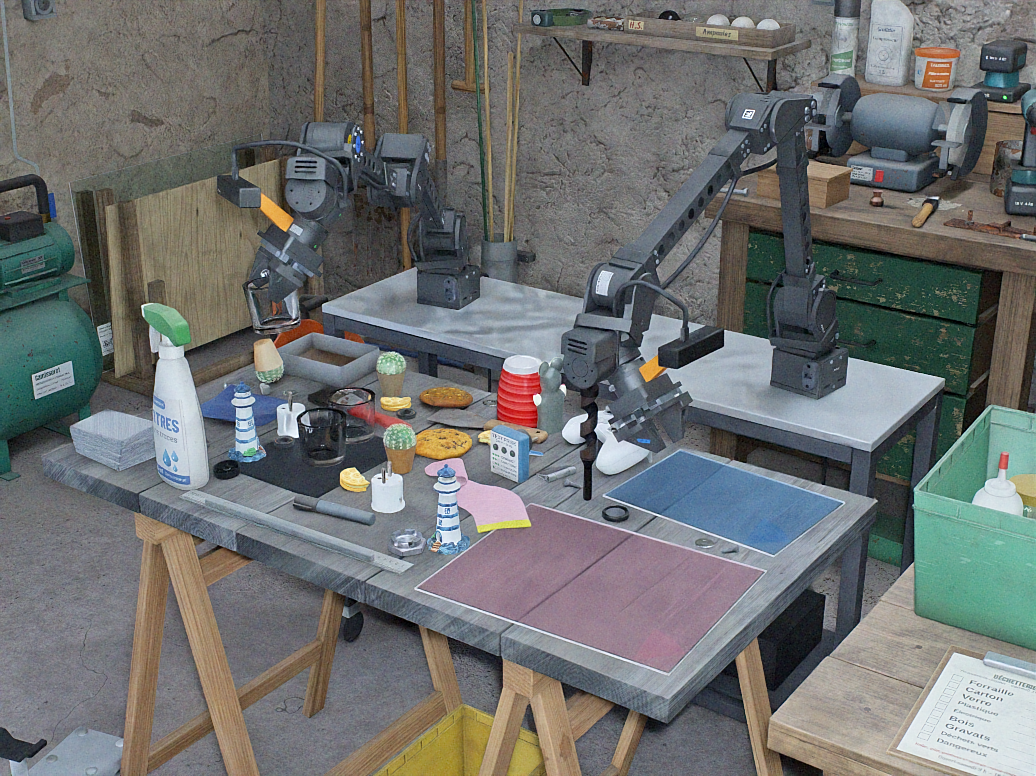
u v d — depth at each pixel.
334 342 2.567
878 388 2.448
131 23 4.375
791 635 2.593
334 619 2.768
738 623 1.756
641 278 1.876
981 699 1.559
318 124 1.995
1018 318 2.940
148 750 2.437
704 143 3.988
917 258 3.362
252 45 4.799
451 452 2.187
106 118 4.376
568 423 2.224
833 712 1.545
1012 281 2.924
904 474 3.188
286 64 4.809
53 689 2.977
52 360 3.871
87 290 4.380
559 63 4.176
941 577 1.683
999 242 2.870
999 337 2.977
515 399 2.273
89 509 3.722
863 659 1.639
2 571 3.427
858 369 2.529
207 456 2.199
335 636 2.805
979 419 1.844
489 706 2.919
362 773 2.452
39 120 4.175
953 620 1.697
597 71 4.115
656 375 1.914
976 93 3.126
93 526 3.636
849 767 1.495
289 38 4.768
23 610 3.264
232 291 4.740
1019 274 2.911
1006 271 2.924
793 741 1.527
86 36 4.243
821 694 1.576
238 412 2.160
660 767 2.737
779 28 3.586
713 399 2.405
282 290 1.952
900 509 3.715
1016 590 1.635
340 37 4.628
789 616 2.631
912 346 3.081
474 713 2.504
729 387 2.454
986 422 1.877
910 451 3.162
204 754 2.775
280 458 2.182
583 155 4.228
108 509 3.722
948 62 3.392
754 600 1.806
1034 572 1.613
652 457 2.193
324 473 2.134
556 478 2.117
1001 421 1.883
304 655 2.739
